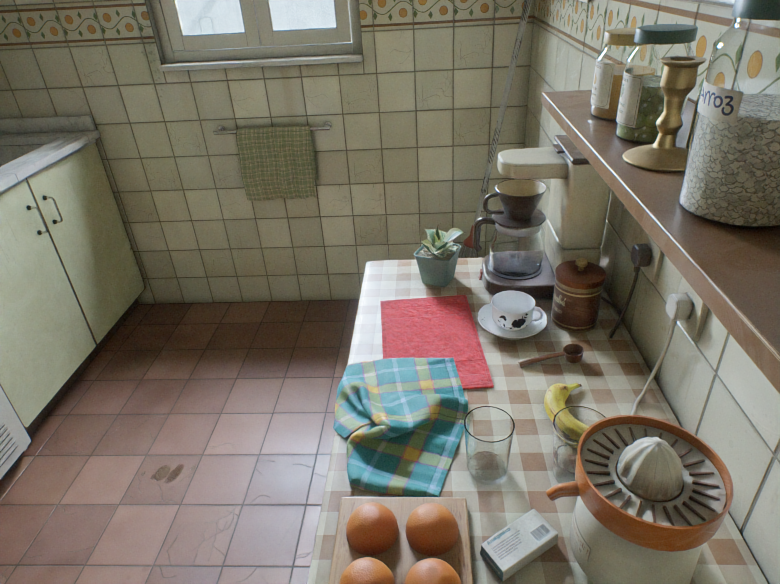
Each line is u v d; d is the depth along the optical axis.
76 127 2.282
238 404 2.090
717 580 0.666
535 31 1.972
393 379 1.002
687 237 0.448
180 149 2.333
